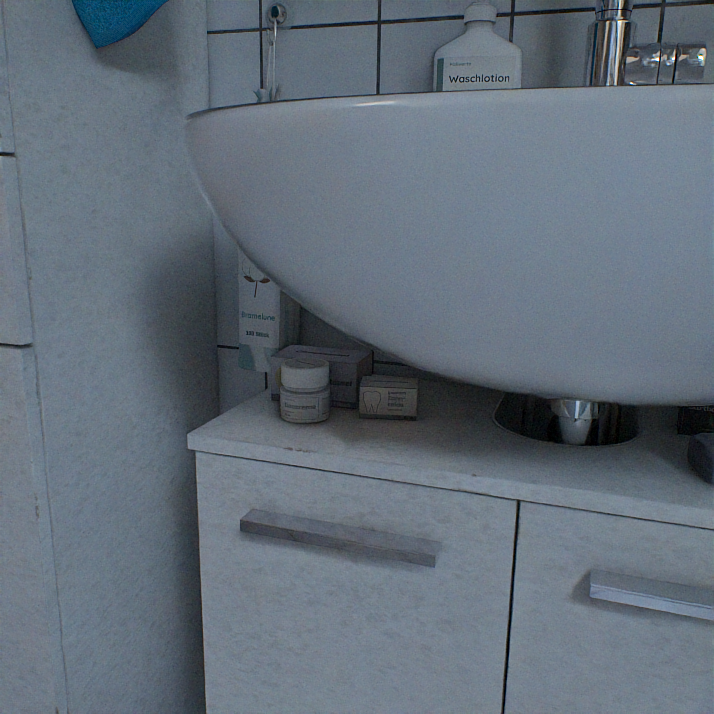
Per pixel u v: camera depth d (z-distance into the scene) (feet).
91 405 2.455
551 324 1.318
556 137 1.066
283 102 1.284
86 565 2.508
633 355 1.348
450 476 1.983
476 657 2.098
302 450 2.125
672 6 2.377
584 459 2.084
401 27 2.677
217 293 3.188
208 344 3.155
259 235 1.517
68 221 2.269
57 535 2.355
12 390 2.186
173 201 2.803
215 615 2.391
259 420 2.383
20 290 2.115
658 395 1.525
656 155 1.034
